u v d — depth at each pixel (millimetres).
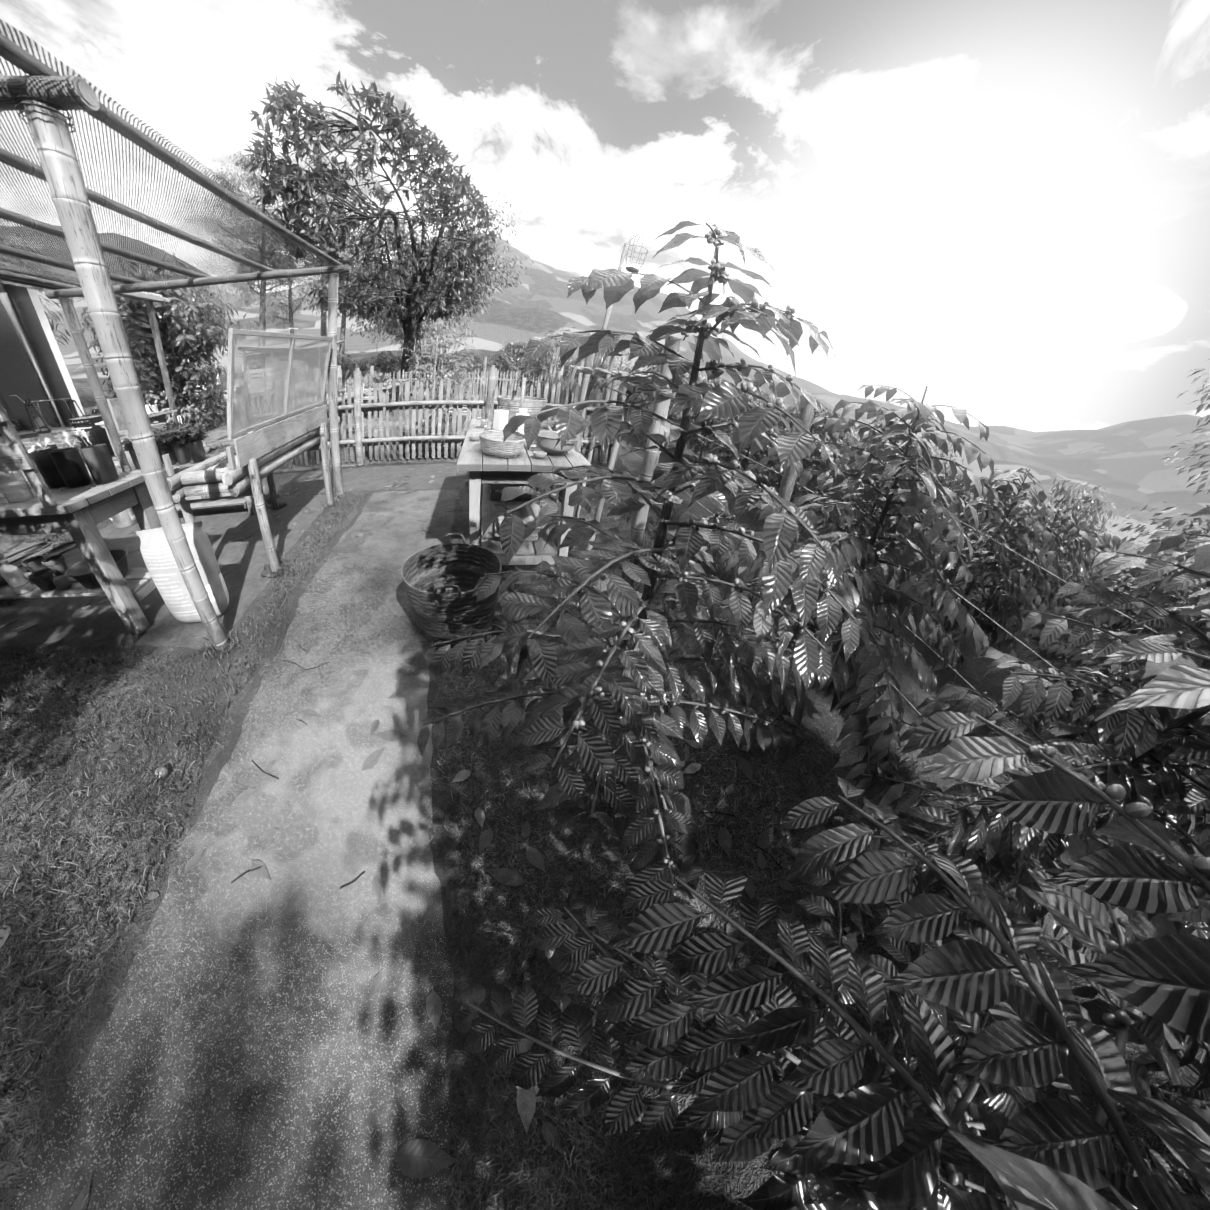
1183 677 135
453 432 4344
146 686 1067
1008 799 193
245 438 1537
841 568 1073
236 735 1070
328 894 753
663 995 696
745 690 1045
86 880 495
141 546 1159
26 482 967
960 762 248
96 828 598
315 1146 308
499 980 687
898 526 1079
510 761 1336
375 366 10292
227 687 1223
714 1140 304
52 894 435
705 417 522
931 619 1126
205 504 2450
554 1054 546
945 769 252
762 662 2038
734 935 848
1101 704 418
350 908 743
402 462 4246
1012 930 182
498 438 2125
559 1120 429
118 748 815
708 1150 390
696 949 330
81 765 702
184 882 608
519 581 1083
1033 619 596
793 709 1082
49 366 3113
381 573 2217
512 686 1119
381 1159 320
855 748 997
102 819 625
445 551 1914
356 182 5810
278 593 1857
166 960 455
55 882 456
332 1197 258
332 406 2720
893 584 1628
